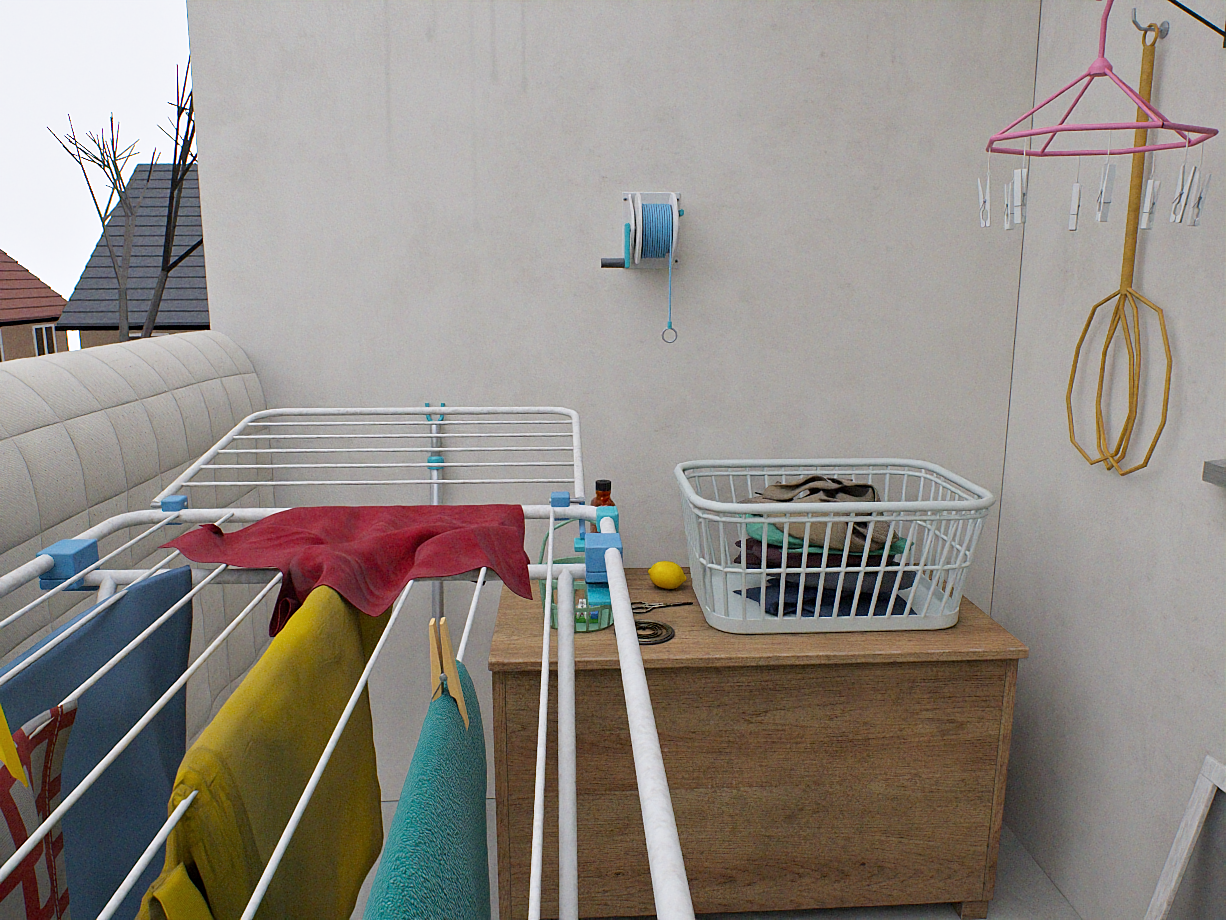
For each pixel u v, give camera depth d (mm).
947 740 1565
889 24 1758
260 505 1675
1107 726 1577
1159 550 1435
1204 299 1325
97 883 698
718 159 1792
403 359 1835
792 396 1894
